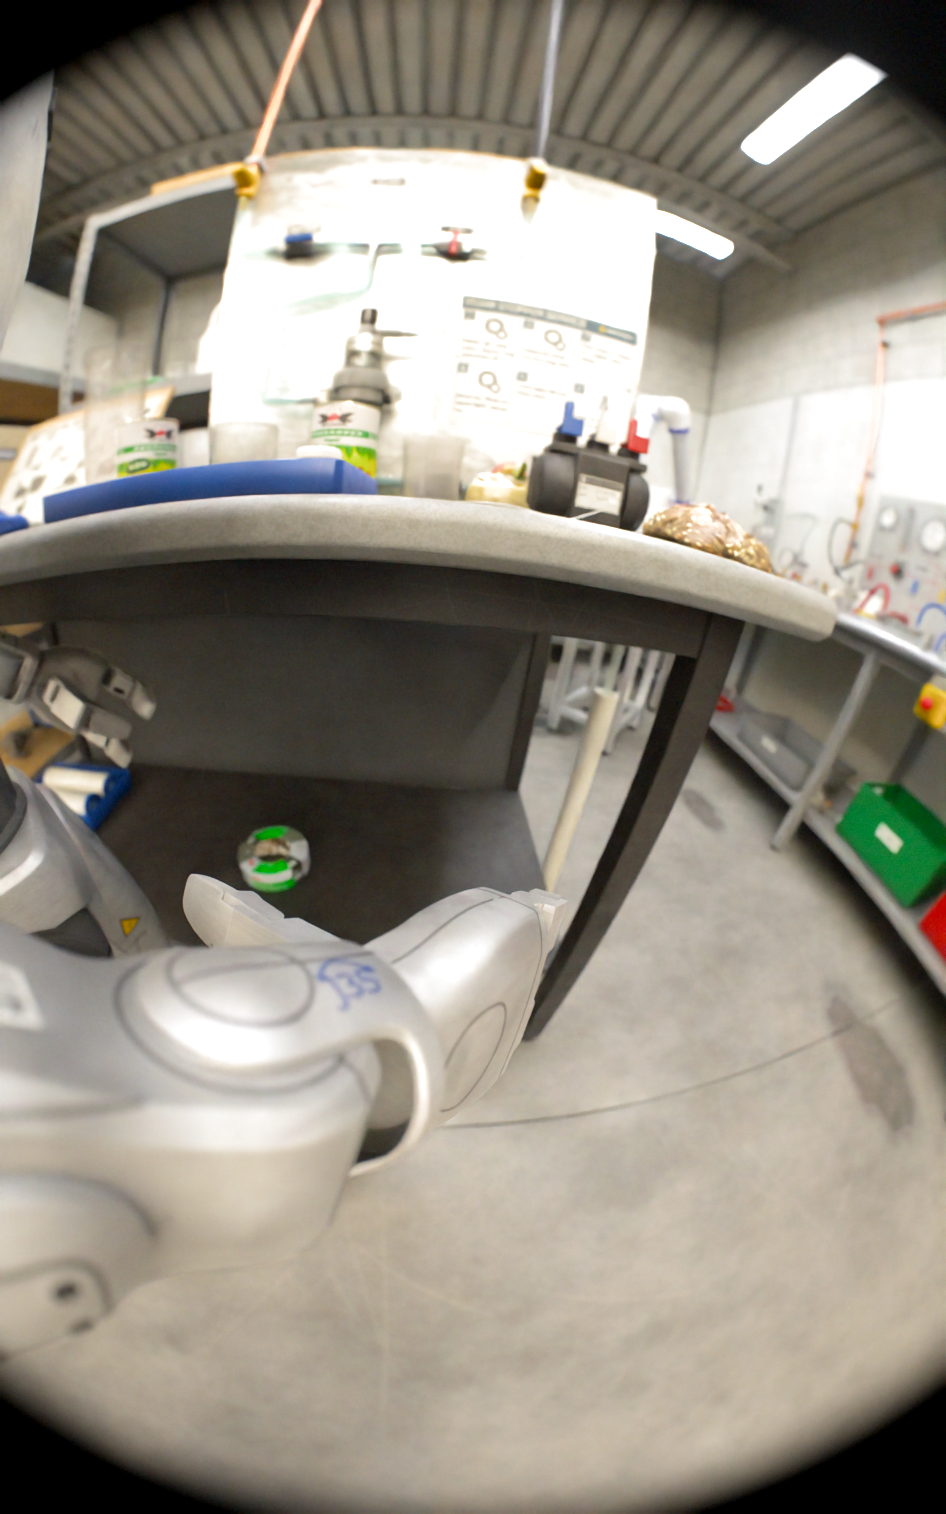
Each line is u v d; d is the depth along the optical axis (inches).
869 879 36.66
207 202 13.31
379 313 14.64
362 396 15.35
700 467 102.75
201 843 30.86
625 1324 9.46
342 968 3.03
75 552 7.10
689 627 12.32
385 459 19.26
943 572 34.34
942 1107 15.85
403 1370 7.07
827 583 63.80
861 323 33.90
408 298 14.26
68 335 16.29
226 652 33.76
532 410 18.13
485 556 8.39
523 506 16.16
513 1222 16.74
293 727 38.26
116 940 10.99
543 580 11.41
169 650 32.99
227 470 8.16
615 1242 14.98
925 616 38.98
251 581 10.78
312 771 41.04
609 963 36.31
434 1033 3.07
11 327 30.08
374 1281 12.42
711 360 83.35
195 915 5.49
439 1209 17.36
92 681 12.32
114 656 32.50
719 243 37.73
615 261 12.79
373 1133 3.09
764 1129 20.67
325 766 40.82
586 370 16.82
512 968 4.52
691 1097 24.31
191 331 70.39
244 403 16.54
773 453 72.00
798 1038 27.57
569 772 66.02
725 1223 14.66
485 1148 21.46
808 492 64.31
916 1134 14.95
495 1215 17.18
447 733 39.71
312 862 31.32
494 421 18.43
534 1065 27.38
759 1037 28.38
